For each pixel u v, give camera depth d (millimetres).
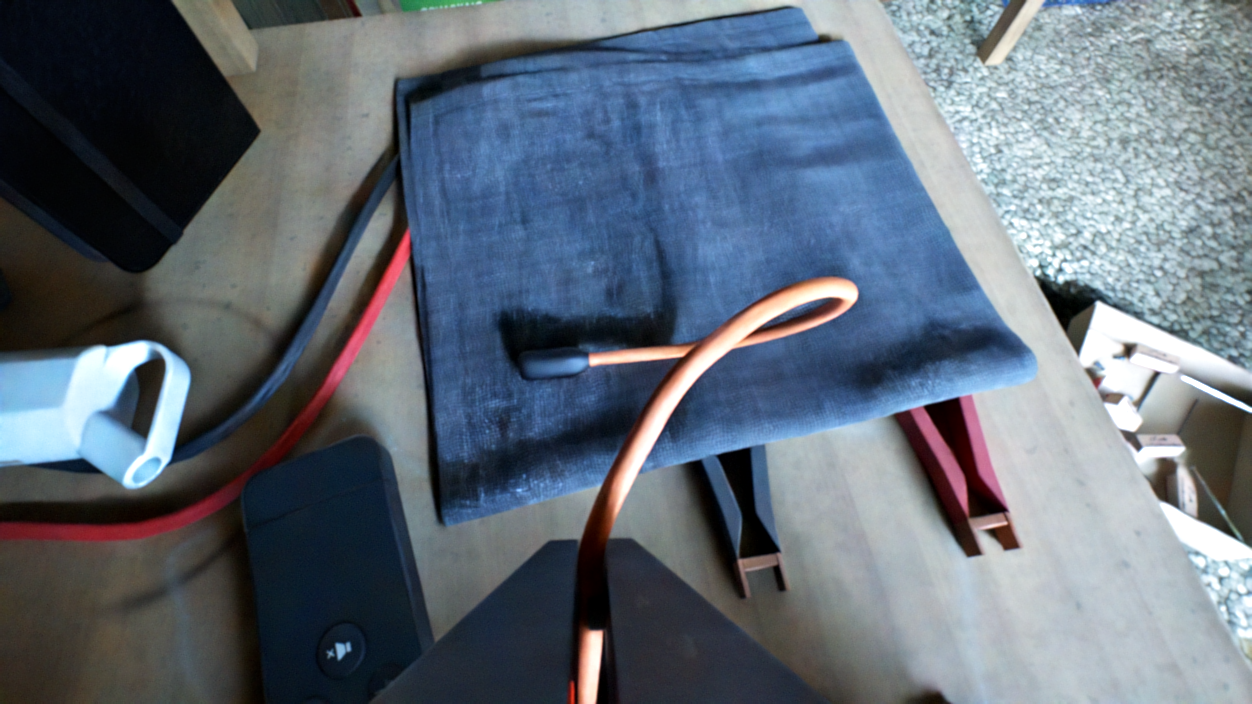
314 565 180
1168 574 192
